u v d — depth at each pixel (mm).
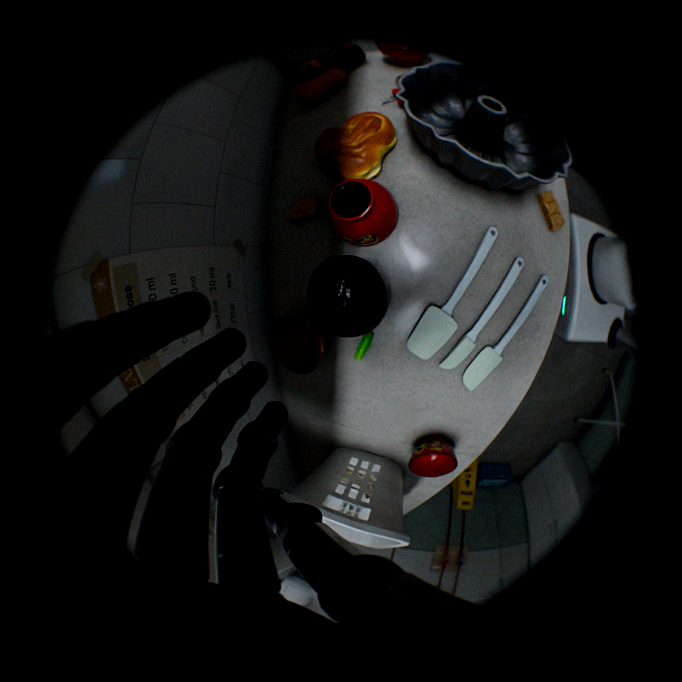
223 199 204
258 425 93
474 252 195
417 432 357
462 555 511
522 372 212
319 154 189
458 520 909
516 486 966
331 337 354
